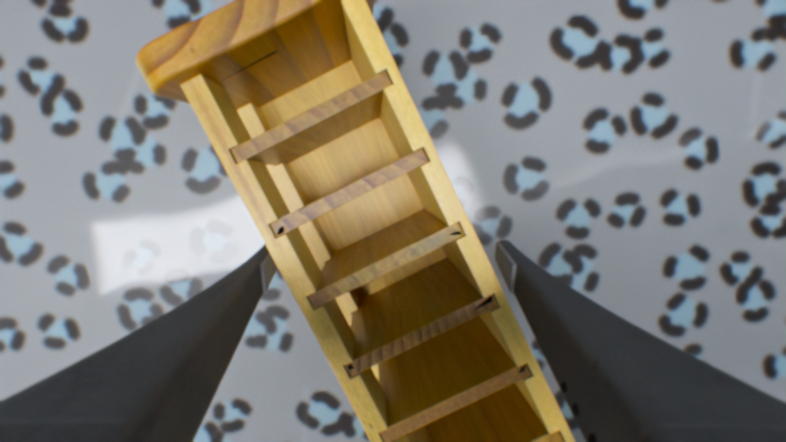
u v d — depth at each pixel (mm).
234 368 222
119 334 219
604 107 210
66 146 209
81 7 202
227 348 113
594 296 220
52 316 218
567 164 212
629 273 219
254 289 136
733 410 75
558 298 116
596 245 217
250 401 224
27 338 219
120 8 202
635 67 208
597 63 207
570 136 211
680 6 205
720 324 222
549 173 213
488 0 204
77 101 207
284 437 226
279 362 222
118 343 97
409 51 206
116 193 212
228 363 114
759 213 216
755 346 224
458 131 210
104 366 89
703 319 222
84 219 213
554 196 214
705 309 221
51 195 211
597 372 87
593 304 112
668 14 205
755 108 210
